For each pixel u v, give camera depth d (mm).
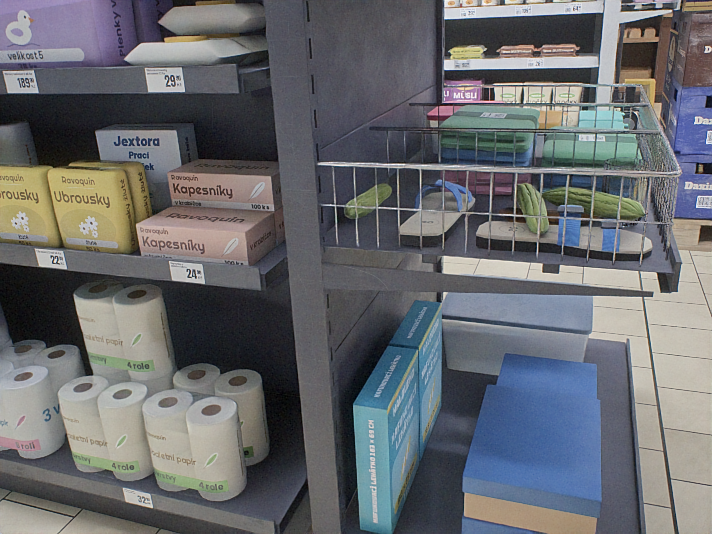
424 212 1088
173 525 1456
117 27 1136
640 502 1276
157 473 1380
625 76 6683
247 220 1199
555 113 1577
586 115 1616
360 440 1181
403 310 1624
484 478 1106
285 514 1353
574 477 1098
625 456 1425
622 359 1800
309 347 1104
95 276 1789
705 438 1685
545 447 1174
